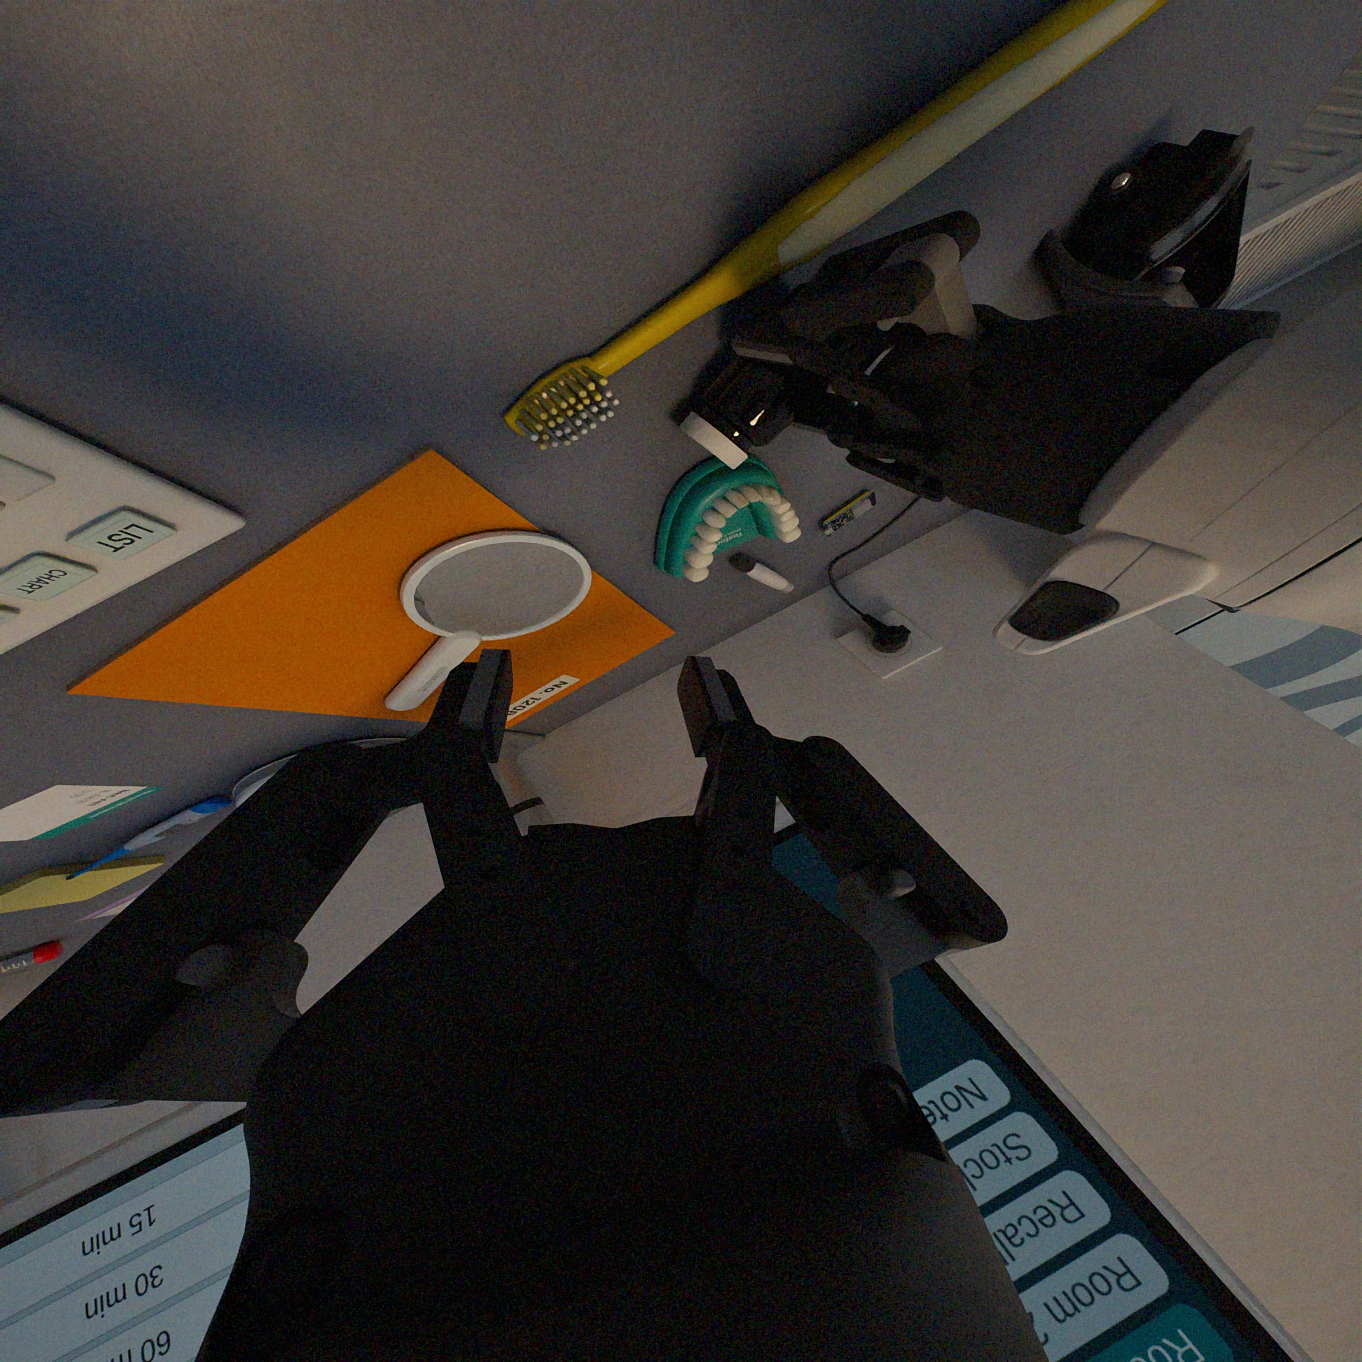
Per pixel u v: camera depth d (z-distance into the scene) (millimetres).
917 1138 55
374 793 88
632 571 350
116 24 92
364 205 127
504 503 233
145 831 353
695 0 122
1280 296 580
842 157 169
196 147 108
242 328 138
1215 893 395
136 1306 198
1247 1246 326
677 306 182
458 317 160
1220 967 379
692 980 62
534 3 111
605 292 174
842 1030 63
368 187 125
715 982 59
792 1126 53
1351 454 92
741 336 195
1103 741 454
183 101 102
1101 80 187
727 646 583
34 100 95
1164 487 114
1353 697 597
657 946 68
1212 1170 342
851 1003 66
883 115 164
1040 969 404
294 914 75
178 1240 206
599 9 116
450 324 161
